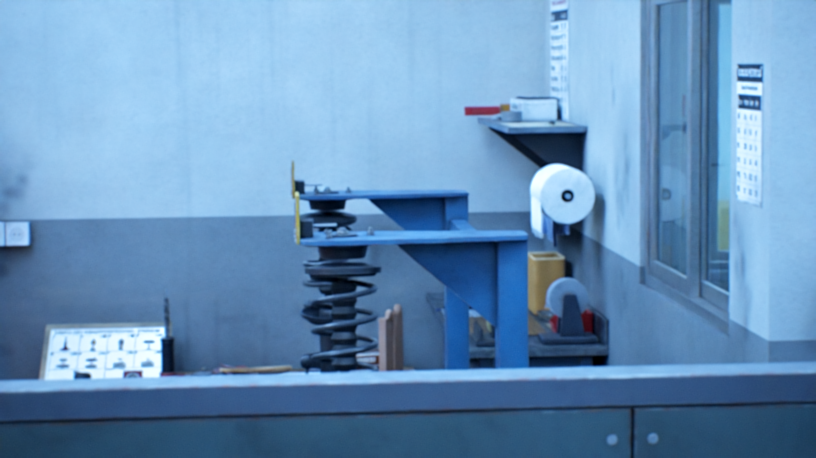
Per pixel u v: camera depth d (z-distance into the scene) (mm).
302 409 1623
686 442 1651
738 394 1650
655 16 4857
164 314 6139
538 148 5884
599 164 5591
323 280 3555
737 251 3920
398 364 6470
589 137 5763
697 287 4480
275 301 6741
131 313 6706
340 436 1627
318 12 6650
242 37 6639
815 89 3641
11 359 6690
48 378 6357
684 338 4451
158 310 6712
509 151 6751
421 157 6729
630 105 5083
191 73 6638
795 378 1653
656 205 4906
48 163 6632
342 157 6708
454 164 6741
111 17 6598
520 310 3524
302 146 6693
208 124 6660
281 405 1621
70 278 6678
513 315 3524
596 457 1646
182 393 1613
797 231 3667
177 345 6730
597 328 5609
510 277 3516
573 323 5512
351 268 3443
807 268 3675
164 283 6705
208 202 6688
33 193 6638
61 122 6621
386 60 6685
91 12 6591
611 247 5412
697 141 4445
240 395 1617
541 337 5532
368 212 6734
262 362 6759
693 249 4470
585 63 5815
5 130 6609
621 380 1641
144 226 6679
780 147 3647
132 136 6644
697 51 4423
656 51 4866
